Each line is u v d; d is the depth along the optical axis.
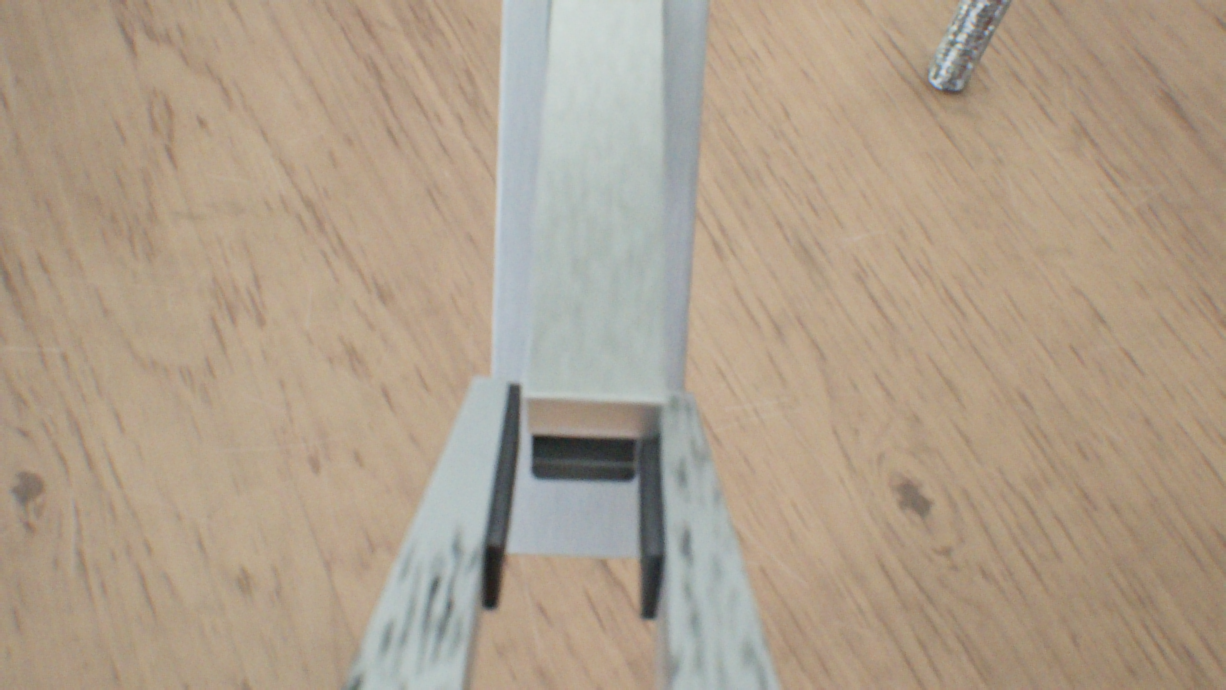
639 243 0.139
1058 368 0.278
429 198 0.285
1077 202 0.303
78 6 0.305
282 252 0.274
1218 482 0.267
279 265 0.272
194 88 0.295
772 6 0.328
